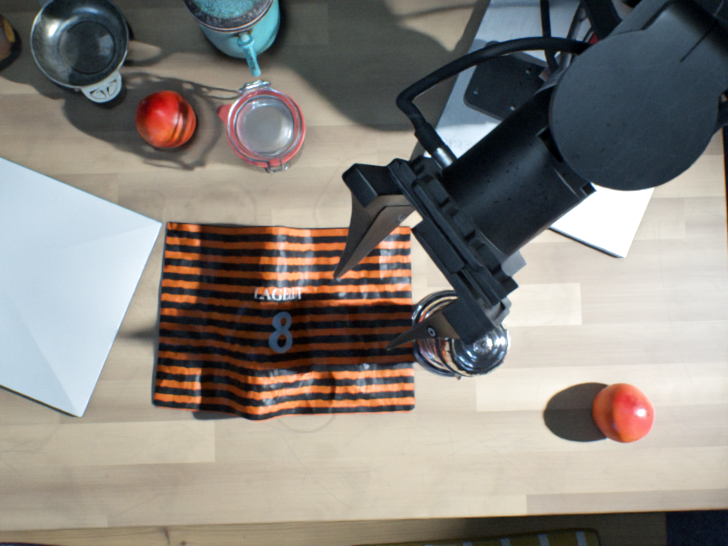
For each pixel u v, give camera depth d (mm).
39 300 702
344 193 712
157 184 712
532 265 709
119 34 709
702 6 247
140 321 707
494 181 334
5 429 703
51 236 704
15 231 704
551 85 333
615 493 702
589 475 702
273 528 986
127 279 702
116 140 713
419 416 704
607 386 705
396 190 365
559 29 709
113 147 713
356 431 703
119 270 703
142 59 716
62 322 701
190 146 713
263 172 712
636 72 250
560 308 708
